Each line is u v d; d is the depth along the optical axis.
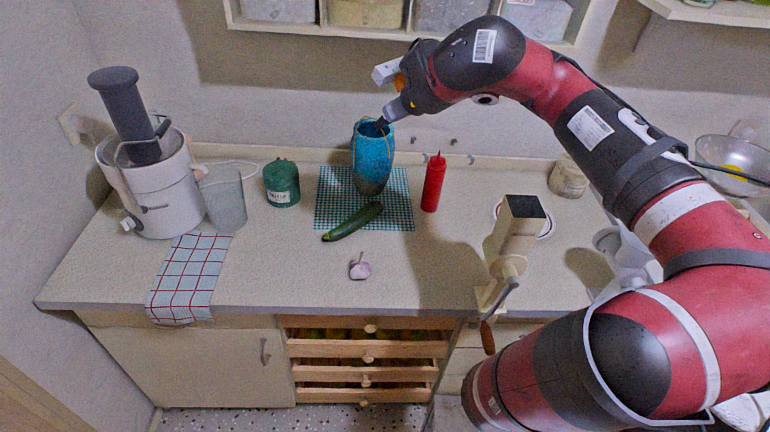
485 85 0.530
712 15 0.840
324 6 0.898
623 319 0.311
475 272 1.038
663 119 1.276
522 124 1.273
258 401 1.427
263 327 1.077
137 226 0.992
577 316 0.344
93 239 1.016
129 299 0.900
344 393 1.420
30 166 0.877
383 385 1.482
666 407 0.294
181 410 1.523
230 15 0.845
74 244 0.999
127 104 0.824
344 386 1.503
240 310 0.925
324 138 1.286
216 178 1.227
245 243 1.048
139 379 1.277
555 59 0.549
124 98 0.814
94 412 1.124
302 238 1.076
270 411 1.548
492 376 0.491
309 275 0.989
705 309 0.308
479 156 1.340
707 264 0.353
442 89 0.569
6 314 0.827
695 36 1.092
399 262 1.043
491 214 1.207
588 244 1.147
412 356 1.239
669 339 0.293
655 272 1.088
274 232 1.084
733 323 0.300
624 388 0.296
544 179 1.359
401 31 0.897
